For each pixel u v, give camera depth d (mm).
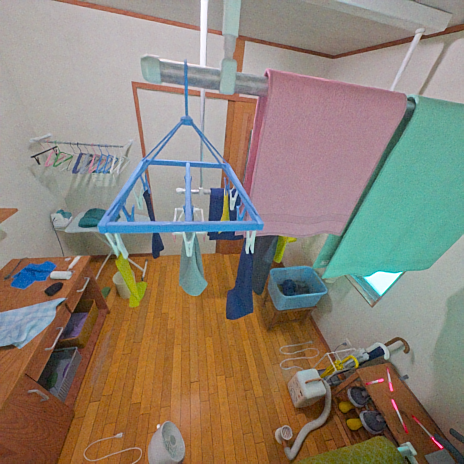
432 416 1087
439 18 856
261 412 1481
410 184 557
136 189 2128
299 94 361
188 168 538
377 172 565
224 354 1785
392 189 540
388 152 533
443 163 521
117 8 1344
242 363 1741
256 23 1271
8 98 1429
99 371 1575
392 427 1026
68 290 1271
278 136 400
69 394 1373
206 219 2533
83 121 1691
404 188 562
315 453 1337
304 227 552
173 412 1425
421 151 488
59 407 1170
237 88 352
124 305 2067
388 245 684
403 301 1225
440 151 502
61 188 1977
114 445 1264
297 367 1765
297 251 2421
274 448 1334
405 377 1219
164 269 2541
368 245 693
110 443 1269
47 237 1795
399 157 485
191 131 1896
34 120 1625
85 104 1627
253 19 1215
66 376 1355
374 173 565
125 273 365
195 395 1519
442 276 1033
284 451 1315
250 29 1394
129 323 1918
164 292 2254
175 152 1981
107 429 1318
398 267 796
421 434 1017
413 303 1170
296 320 2021
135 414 1394
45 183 1783
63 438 1201
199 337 1884
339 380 1699
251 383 1625
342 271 747
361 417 1223
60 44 1405
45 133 1690
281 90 352
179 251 2766
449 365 1012
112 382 1527
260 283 1488
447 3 796
